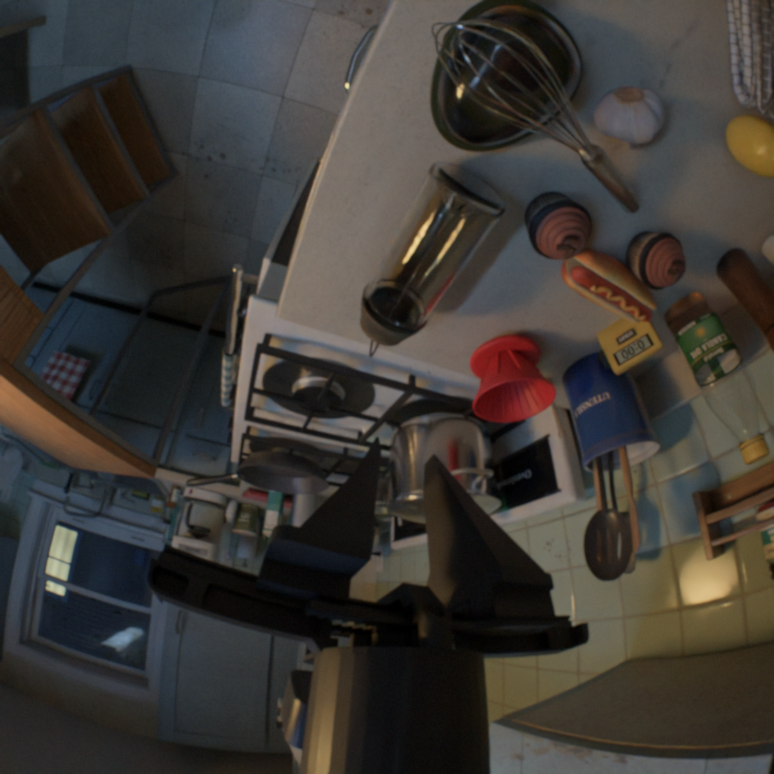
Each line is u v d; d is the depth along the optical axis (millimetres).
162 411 1355
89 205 654
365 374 541
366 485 121
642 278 291
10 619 845
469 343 470
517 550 113
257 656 1193
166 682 952
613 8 121
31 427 675
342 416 720
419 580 1023
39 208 616
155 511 1500
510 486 663
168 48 630
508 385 479
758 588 227
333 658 77
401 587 103
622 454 380
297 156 1014
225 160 1005
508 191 280
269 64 738
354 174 276
